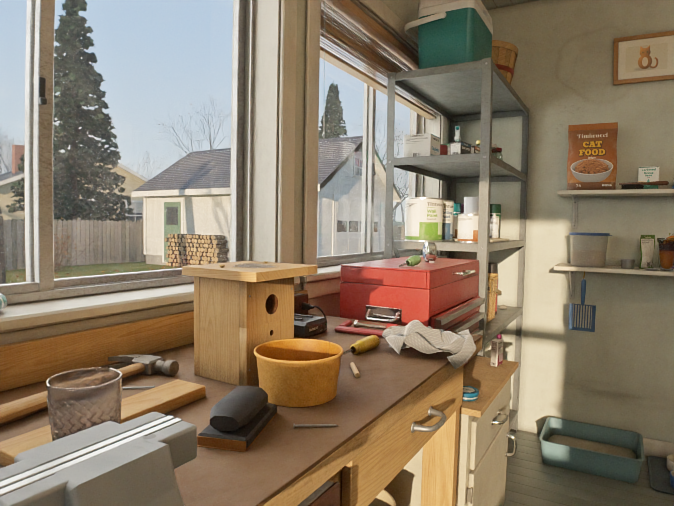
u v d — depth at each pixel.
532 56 2.625
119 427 0.365
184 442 0.363
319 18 1.580
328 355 0.853
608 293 2.478
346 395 0.800
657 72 2.314
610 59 2.430
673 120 2.300
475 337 1.237
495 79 2.099
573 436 2.537
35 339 0.826
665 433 2.359
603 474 2.184
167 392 0.742
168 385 0.774
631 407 2.436
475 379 1.584
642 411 2.411
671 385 2.342
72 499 0.278
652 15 2.323
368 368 0.955
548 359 2.641
